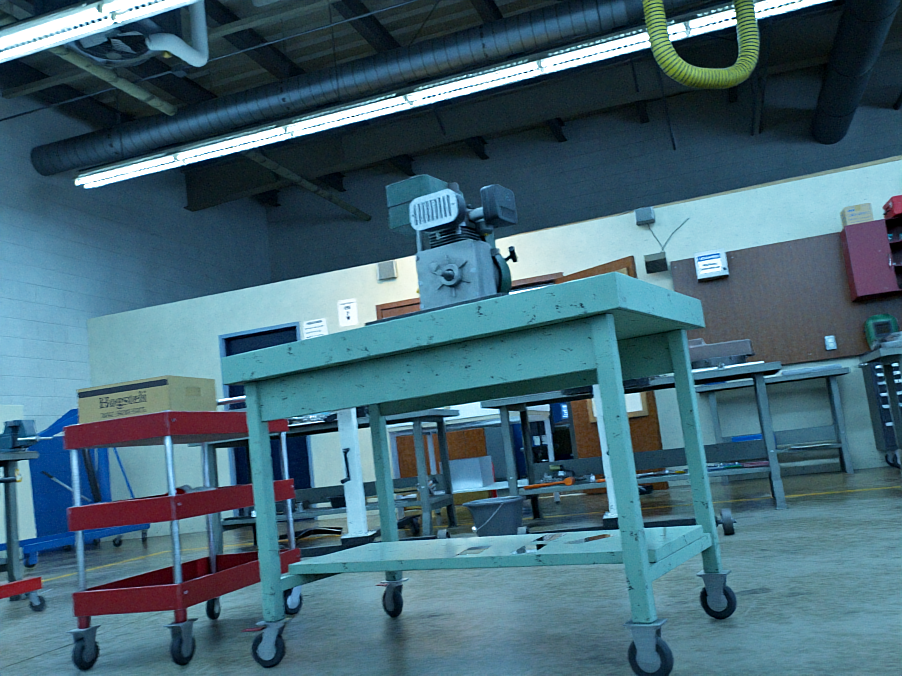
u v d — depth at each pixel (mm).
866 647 1942
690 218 7761
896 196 6792
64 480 9158
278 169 10857
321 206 13929
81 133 10253
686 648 2104
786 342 7358
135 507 2683
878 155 11316
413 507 8379
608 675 1949
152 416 2691
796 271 7381
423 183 2580
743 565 3174
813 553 3263
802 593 2580
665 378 5101
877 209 7272
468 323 2082
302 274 13936
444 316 2120
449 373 2165
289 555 3242
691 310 2390
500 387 2762
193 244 12118
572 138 12669
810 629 2153
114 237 10527
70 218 9850
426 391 2199
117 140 9062
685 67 5687
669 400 7684
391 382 2259
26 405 8823
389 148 11181
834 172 7549
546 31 7657
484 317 2060
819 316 7292
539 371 2033
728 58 9884
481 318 2064
